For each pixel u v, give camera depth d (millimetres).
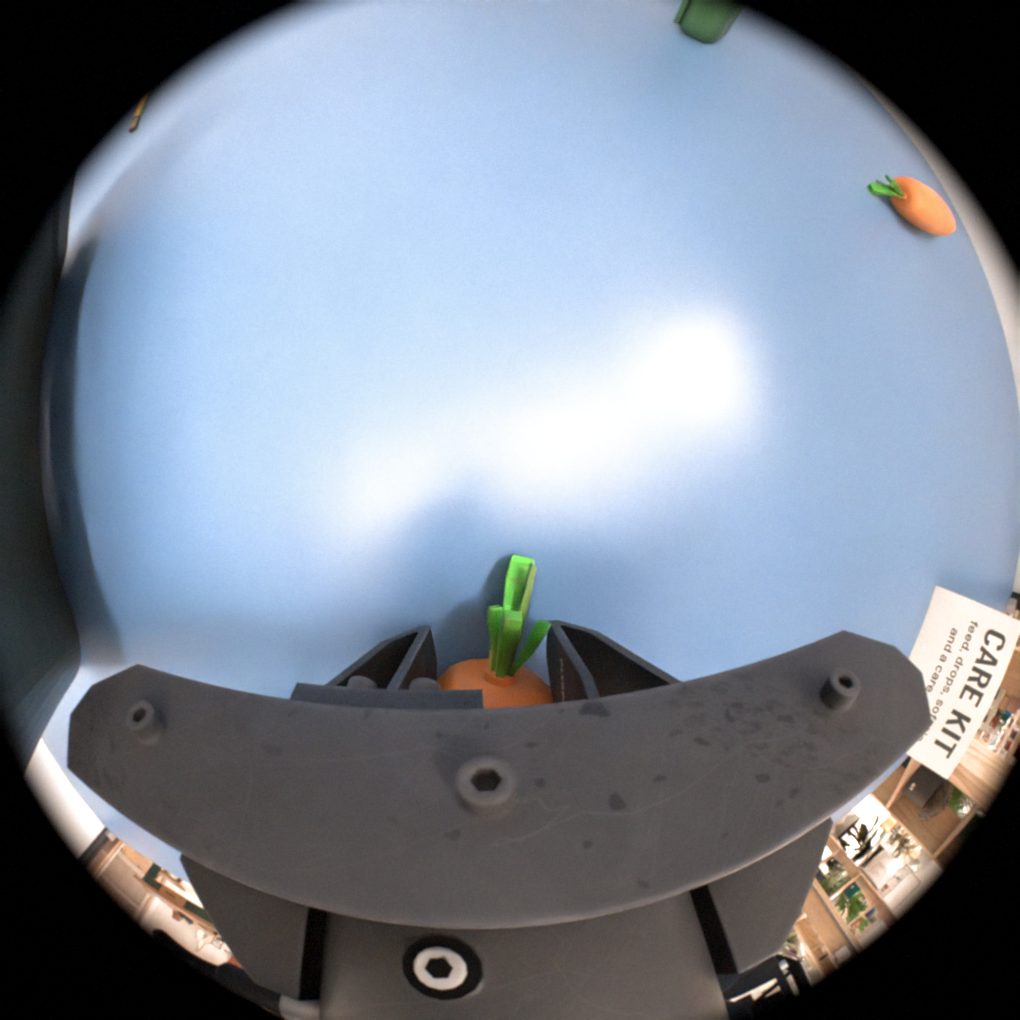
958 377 104
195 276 87
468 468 103
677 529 108
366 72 72
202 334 92
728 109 80
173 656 108
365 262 92
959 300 94
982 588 133
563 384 101
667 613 112
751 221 93
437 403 100
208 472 99
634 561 109
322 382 98
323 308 94
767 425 104
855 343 101
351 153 84
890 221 88
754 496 107
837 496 109
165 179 71
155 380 92
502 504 105
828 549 112
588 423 102
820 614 116
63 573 100
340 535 104
